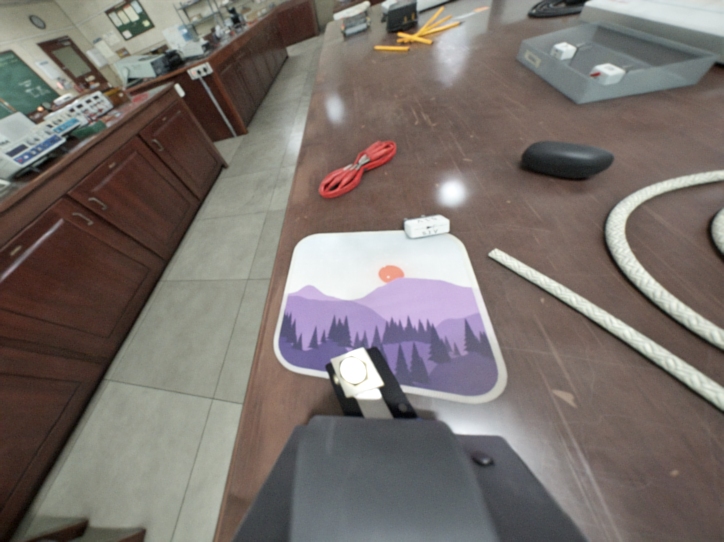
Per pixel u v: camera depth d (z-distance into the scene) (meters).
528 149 0.266
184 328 1.286
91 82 5.577
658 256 0.185
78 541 0.824
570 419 0.144
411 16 0.834
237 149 2.714
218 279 1.452
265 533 0.065
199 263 1.602
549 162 0.251
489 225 0.245
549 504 0.064
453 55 0.565
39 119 4.454
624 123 0.280
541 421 0.147
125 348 1.315
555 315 0.180
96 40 7.391
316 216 0.333
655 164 0.235
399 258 0.247
